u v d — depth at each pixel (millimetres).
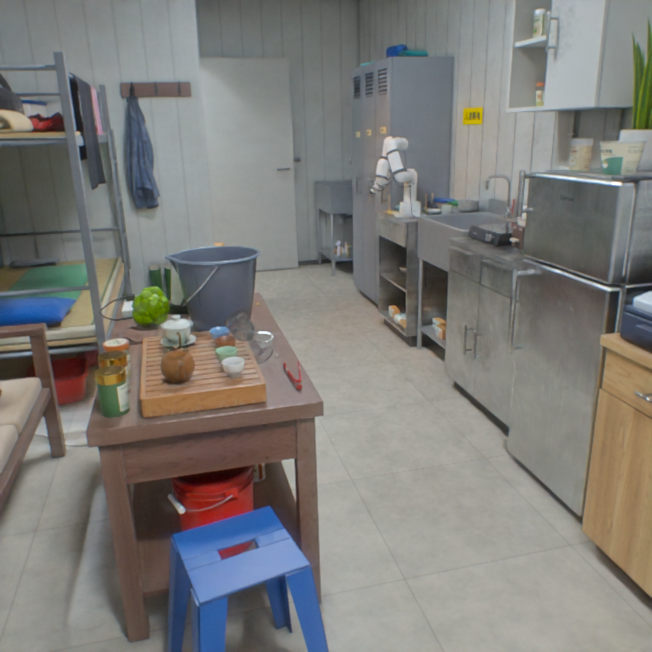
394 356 3817
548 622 1756
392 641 1705
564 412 2176
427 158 4224
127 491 1581
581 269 2004
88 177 4563
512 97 2955
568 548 2058
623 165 1919
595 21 2295
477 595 1863
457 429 2882
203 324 2142
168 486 2189
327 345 4041
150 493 2149
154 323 2266
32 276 4033
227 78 5578
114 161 4211
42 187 4507
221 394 1575
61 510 2338
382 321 4510
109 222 4694
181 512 1744
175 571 1441
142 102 4501
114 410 1552
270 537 1445
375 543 2108
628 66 2333
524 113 3335
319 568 1805
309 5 5713
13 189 4463
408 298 3848
